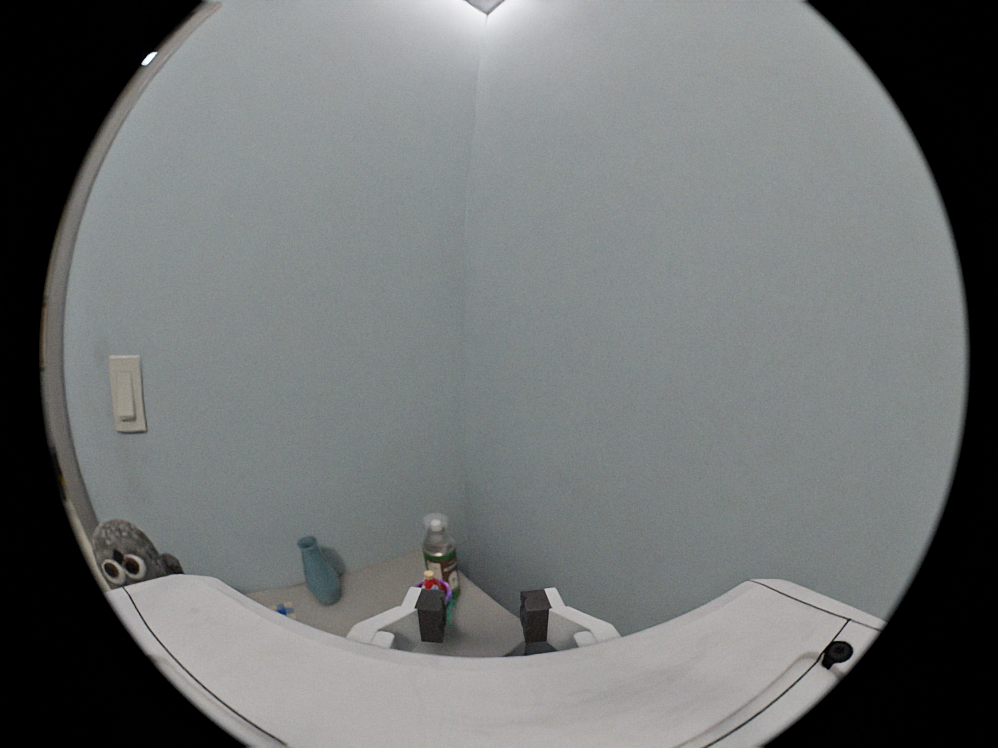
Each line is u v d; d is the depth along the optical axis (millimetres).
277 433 319
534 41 392
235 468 258
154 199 118
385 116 397
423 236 505
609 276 341
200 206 191
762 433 199
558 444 407
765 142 153
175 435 185
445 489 559
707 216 235
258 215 272
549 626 64
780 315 185
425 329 522
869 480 81
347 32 255
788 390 179
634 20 208
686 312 269
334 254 381
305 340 357
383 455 458
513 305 474
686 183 247
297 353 347
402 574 402
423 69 430
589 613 337
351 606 288
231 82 138
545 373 426
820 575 94
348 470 406
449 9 420
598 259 352
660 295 292
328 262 375
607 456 345
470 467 577
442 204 530
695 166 232
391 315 468
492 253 514
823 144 92
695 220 248
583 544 363
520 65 435
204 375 231
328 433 384
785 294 178
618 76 275
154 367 163
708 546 224
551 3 325
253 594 216
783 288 180
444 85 484
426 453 526
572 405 389
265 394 308
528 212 443
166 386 179
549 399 420
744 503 202
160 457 157
